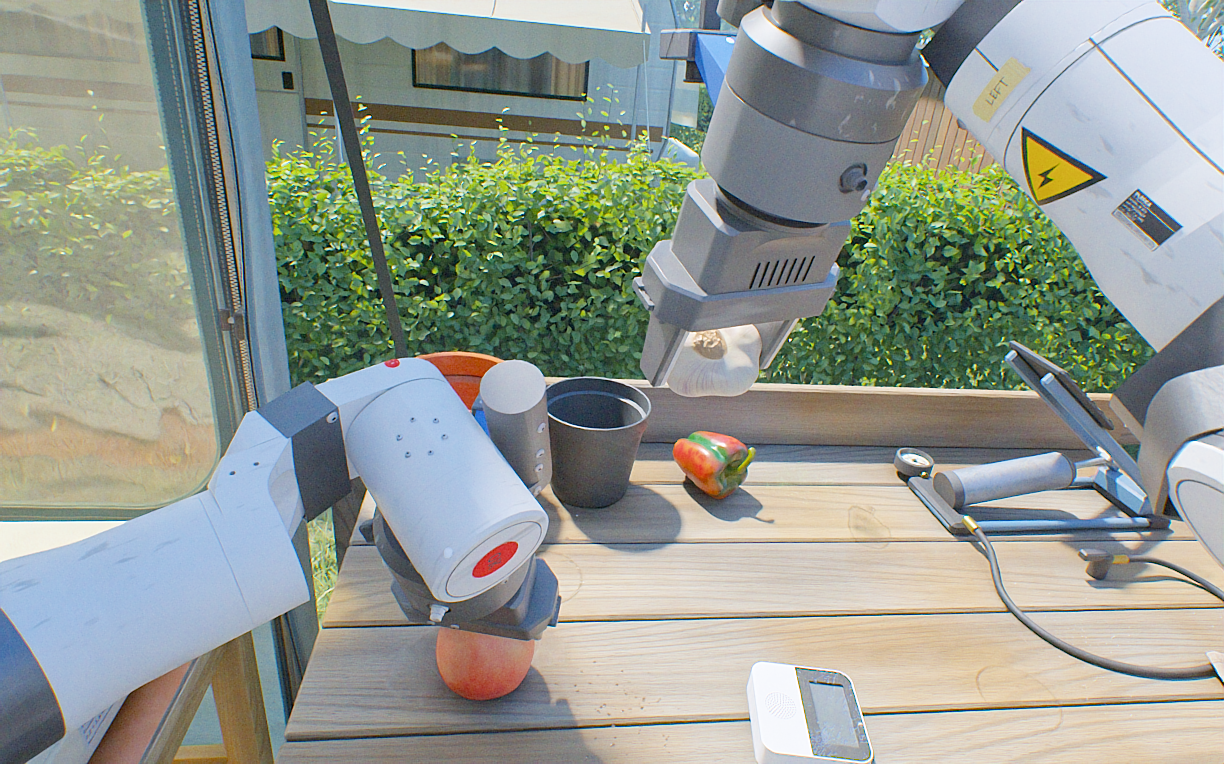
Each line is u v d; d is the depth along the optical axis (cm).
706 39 38.6
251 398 90.4
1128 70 21.7
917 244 352.3
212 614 28.3
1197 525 21.8
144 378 308.7
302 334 331.9
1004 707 61.8
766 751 53.3
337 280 321.3
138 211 302.6
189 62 73.4
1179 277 21.5
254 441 32.0
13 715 24.1
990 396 99.7
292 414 33.4
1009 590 75.4
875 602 71.8
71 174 319.5
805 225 35.0
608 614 67.0
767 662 63.4
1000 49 23.6
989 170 367.0
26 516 95.4
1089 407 79.1
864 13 26.8
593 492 80.2
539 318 350.4
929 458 94.0
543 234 327.1
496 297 317.6
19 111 500.7
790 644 65.6
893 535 82.4
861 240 348.3
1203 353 21.4
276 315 84.4
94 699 26.4
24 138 508.5
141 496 284.7
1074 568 79.9
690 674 61.4
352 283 305.1
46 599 25.6
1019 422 102.3
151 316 293.2
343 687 57.1
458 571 32.3
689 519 81.6
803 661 63.9
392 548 39.1
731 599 70.3
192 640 28.2
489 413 36.1
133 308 294.4
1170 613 74.4
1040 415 102.2
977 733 58.6
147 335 329.9
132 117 510.9
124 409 310.3
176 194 79.0
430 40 356.2
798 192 32.0
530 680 59.4
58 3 331.0
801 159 30.9
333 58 102.3
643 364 43.6
